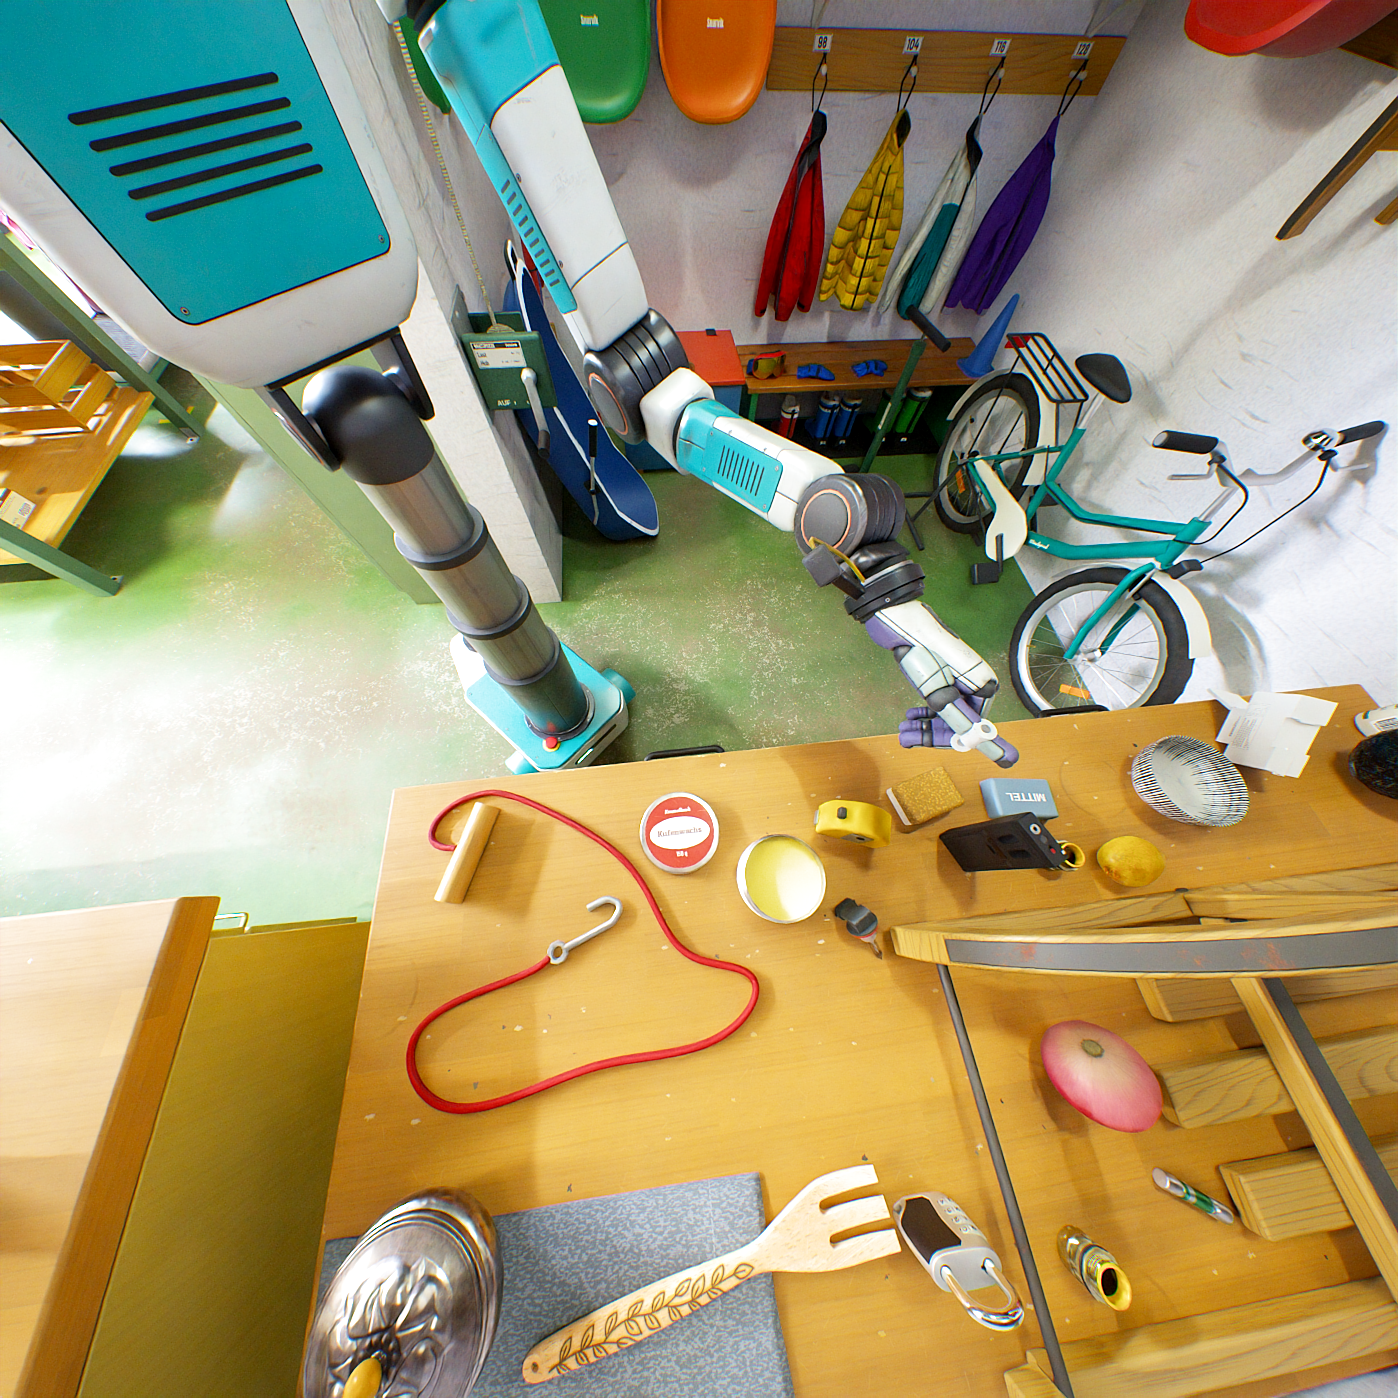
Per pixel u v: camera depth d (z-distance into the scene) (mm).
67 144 213
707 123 1113
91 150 218
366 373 403
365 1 607
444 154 853
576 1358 293
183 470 1795
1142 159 1154
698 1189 342
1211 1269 330
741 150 1266
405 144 689
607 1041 382
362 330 348
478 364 863
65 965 311
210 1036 343
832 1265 321
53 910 1109
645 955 410
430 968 401
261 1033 384
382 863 439
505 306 1011
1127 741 515
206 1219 326
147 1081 300
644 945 414
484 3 267
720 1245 328
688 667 1458
